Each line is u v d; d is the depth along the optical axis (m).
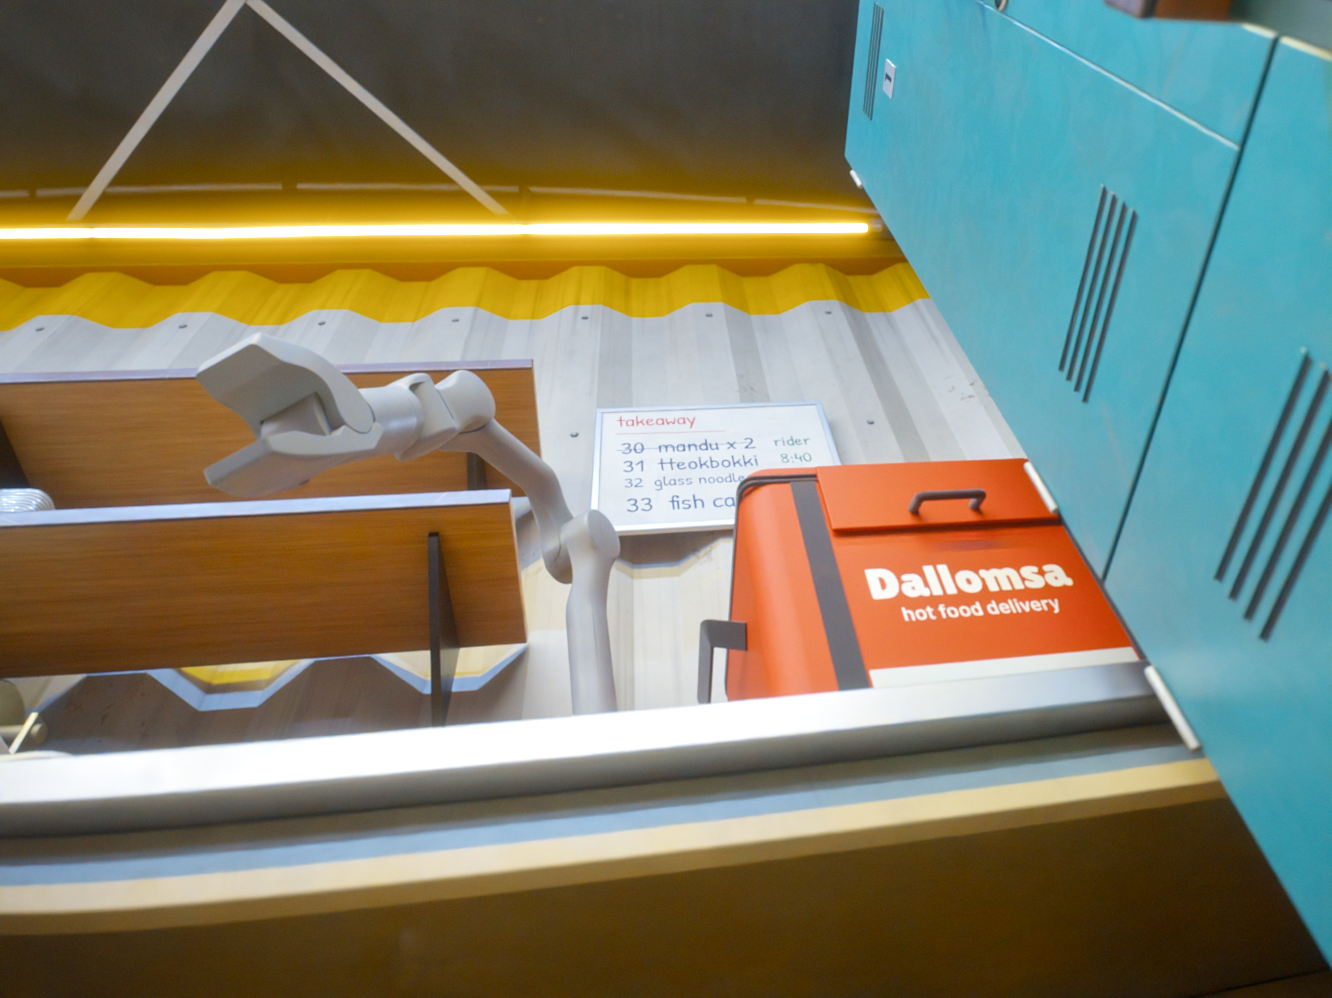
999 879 0.661
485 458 0.999
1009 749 0.567
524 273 2.186
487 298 2.045
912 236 1.036
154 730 1.069
